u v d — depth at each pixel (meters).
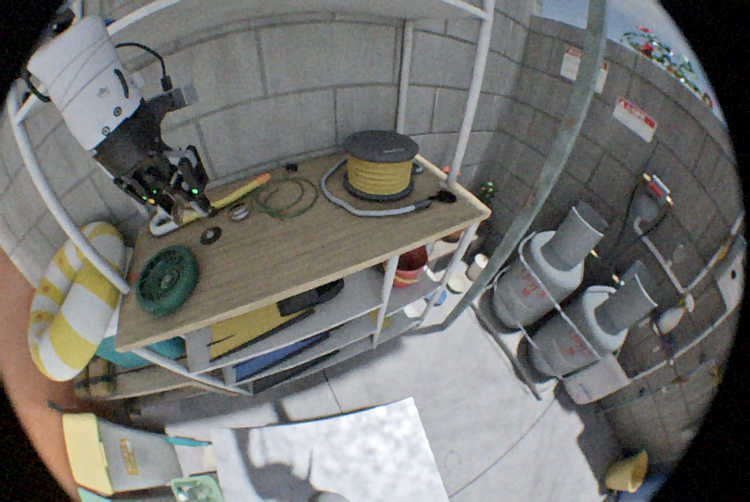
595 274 0.712
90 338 0.202
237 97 0.444
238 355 0.498
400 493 0.255
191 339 0.507
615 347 0.442
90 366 0.362
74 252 0.290
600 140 0.521
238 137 0.522
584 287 0.784
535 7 0.430
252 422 0.744
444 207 0.519
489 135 0.965
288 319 0.567
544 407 0.729
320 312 0.598
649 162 0.330
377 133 0.534
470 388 0.869
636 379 0.414
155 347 0.457
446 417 0.786
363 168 0.483
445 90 0.686
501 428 0.708
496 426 0.720
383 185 0.510
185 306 0.325
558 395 0.752
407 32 0.458
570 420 0.630
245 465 0.274
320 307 0.608
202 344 0.503
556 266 0.680
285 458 0.300
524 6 0.431
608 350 0.460
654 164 0.308
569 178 0.740
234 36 0.325
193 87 0.163
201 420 0.696
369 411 0.380
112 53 0.052
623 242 0.541
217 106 0.433
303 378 0.914
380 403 0.847
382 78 0.575
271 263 0.398
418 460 0.304
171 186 0.179
